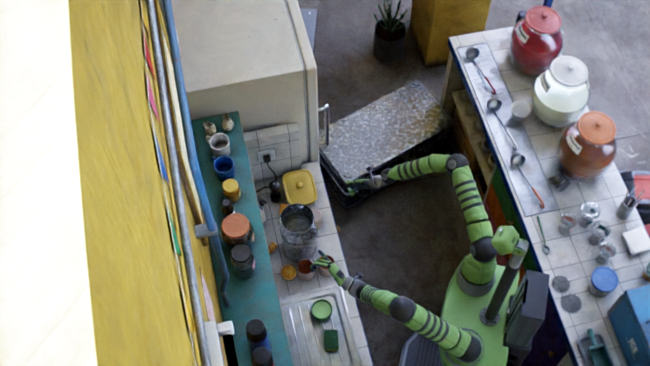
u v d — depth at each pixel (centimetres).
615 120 536.6
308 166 416.9
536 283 327.4
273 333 310.2
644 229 391.1
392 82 554.4
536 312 320.9
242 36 366.2
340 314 375.0
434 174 516.2
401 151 483.9
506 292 325.0
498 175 419.3
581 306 370.9
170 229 172.4
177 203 191.2
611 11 587.8
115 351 85.0
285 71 355.4
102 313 82.5
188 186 249.1
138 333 103.1
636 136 529.7
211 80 353.5
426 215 501.0
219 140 352.7
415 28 563.5
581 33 576.5
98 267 85.6
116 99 128.6
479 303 358.2
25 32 96.0
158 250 145.8
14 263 80.0
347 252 488.7
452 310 356.7
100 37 123.1
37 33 95.9
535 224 393.5
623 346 356.2
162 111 205.3
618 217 394.6
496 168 420.3
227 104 364.5
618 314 355.8
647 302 341.1
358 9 589.6
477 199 353.7
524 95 434.0
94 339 75.8
